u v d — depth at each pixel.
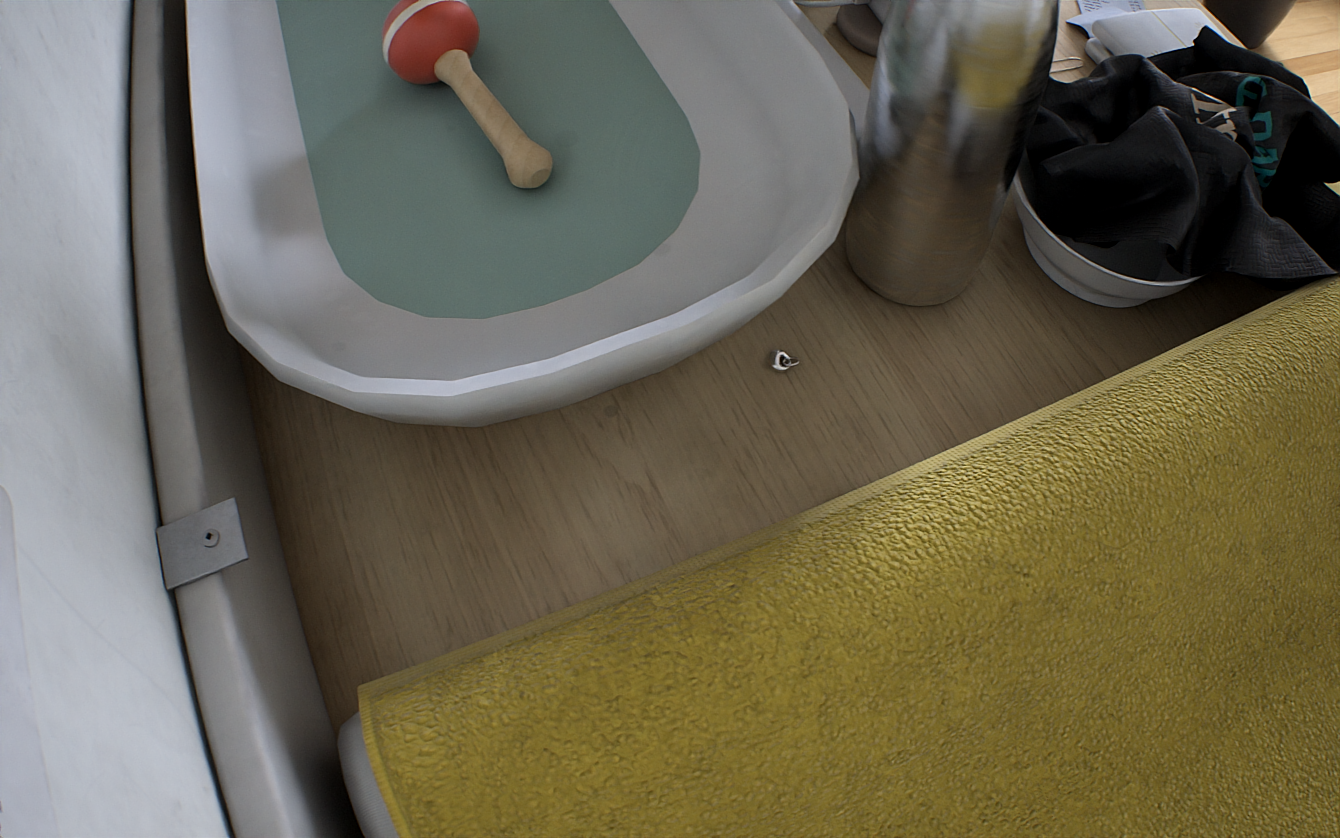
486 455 0.426
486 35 0.492
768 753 0.294
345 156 0.448
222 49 0.449
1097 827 0.310
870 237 0.439
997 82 0.337
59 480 0.233
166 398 0.328
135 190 0.381
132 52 0.434
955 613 0.309
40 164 0.276
